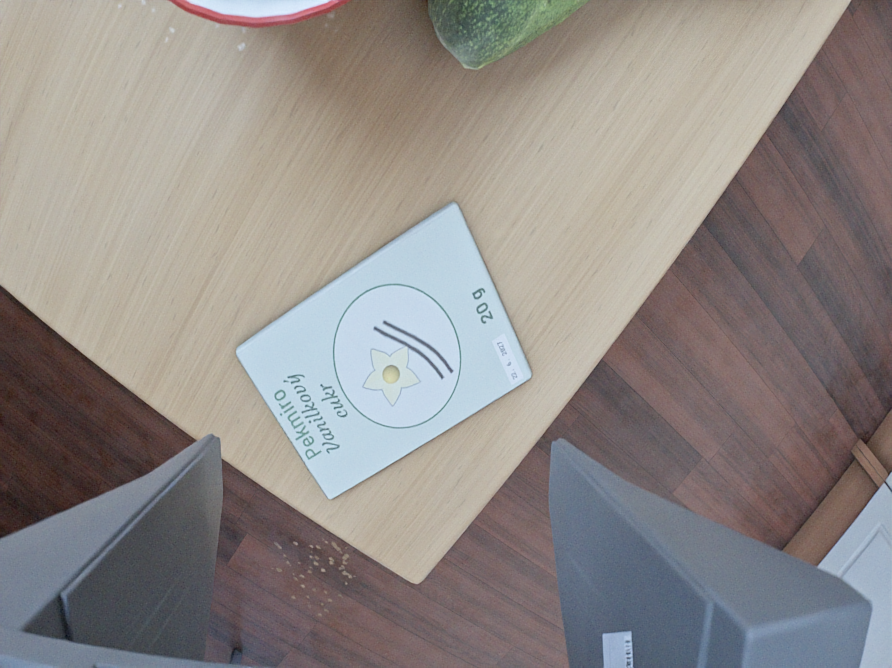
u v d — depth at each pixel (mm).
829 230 1238
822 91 1121
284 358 276
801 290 1284
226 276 264
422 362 284
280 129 245
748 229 1217
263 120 243
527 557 1461
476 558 1444
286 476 303
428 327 278
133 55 226
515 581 1485
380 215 262
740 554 85
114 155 239
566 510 129
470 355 285
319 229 261
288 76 238
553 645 1589
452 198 263
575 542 123
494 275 277
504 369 289
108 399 1204
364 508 314
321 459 297
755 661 66
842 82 1117
